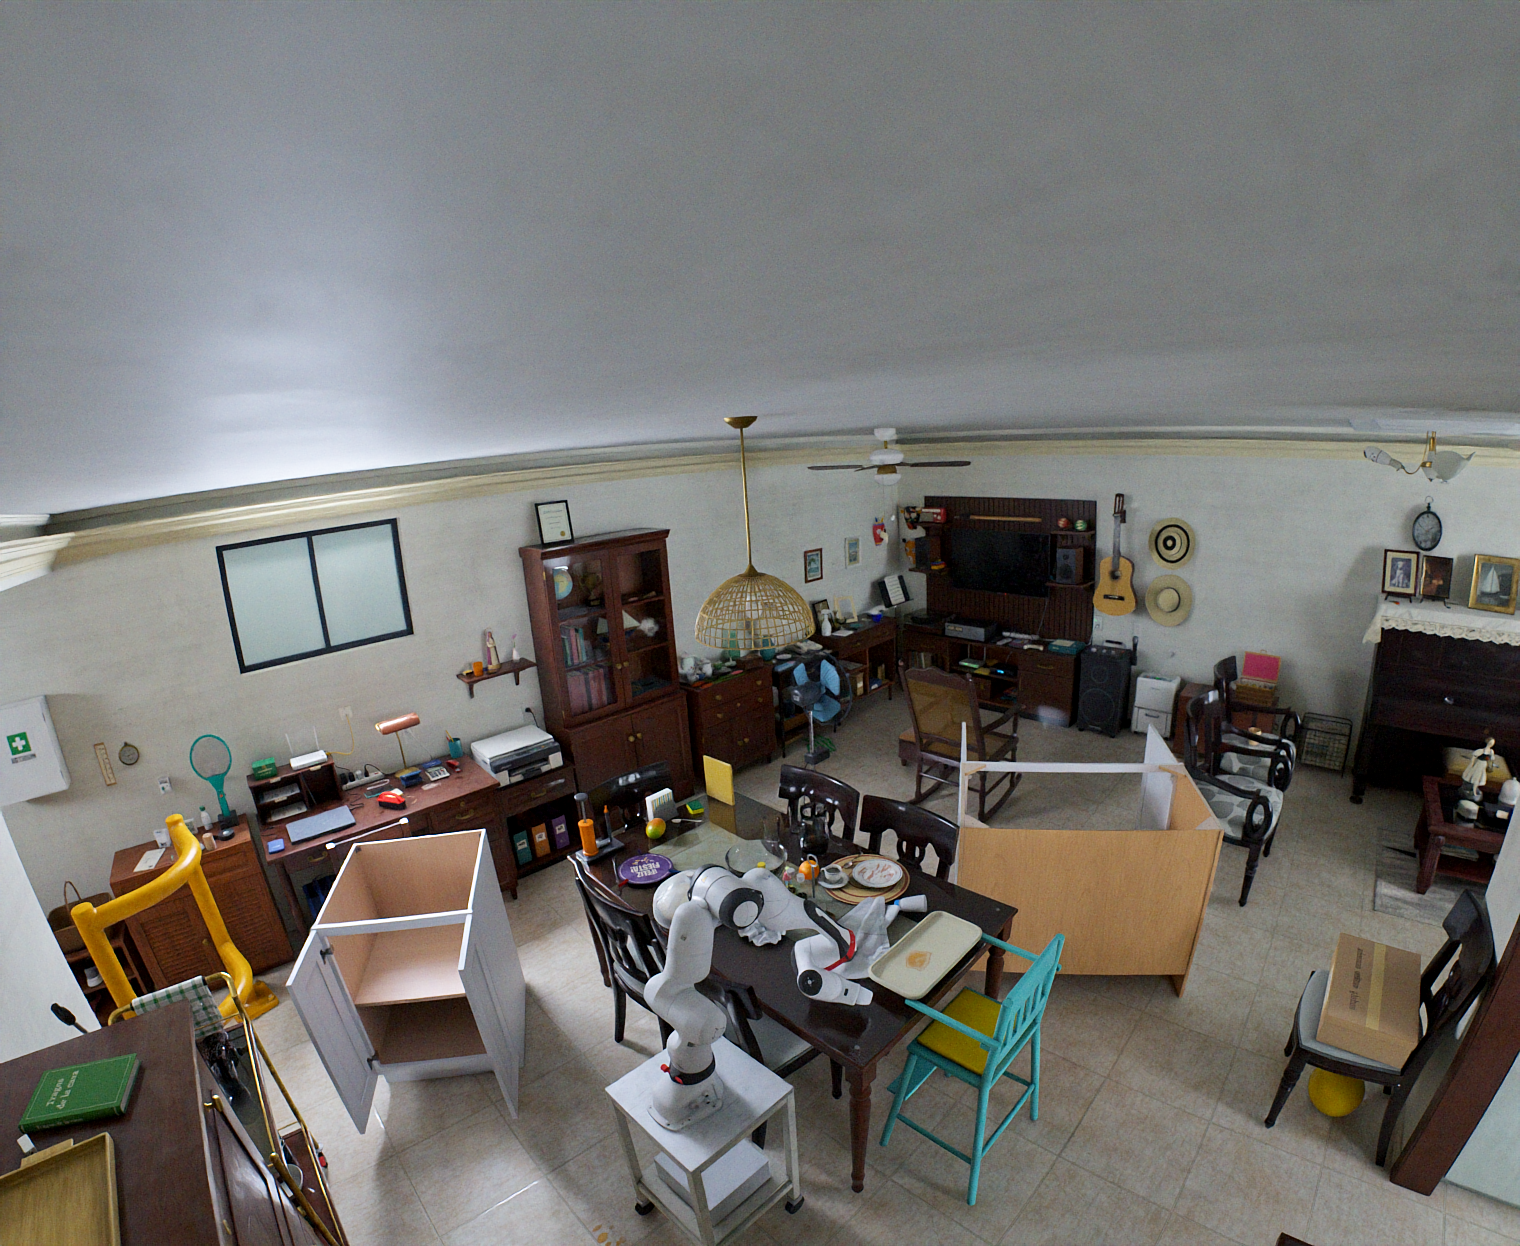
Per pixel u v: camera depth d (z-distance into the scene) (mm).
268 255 260
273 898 2956
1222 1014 2279
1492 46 108
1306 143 191
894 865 2514
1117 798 4163
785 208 302
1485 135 151
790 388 1253
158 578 2650
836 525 6051
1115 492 5070
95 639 2456
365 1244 1556
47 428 510
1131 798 4135
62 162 136
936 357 881
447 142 196
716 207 295
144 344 341
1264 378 1045
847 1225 1701
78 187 152
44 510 1807
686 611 4989
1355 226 266
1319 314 486
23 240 169
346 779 3337
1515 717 2750
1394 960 1647
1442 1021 1321
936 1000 1932
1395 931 2425
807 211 308
